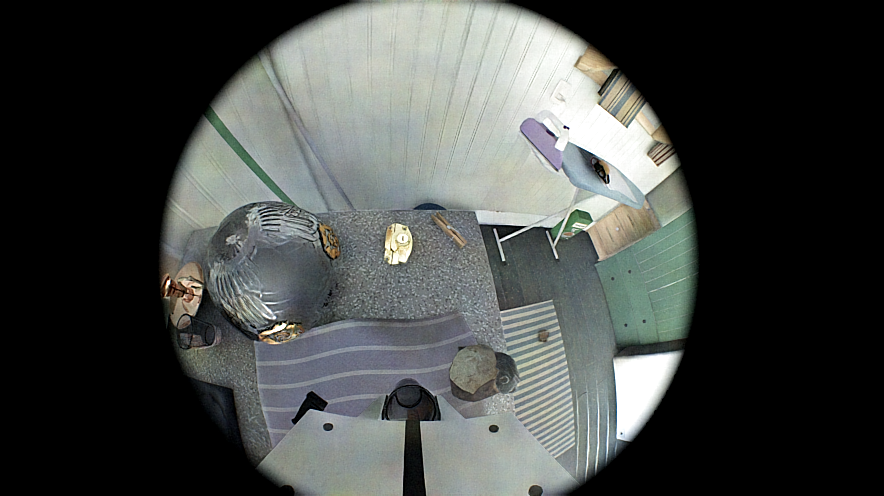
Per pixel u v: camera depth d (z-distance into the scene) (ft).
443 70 1.534
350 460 0.171
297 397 0.515
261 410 0.448
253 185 1.325
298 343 0.603
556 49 1.078
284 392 0.509
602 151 2.482
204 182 0.717
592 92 1.477
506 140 2.532
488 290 0.832
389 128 2.231
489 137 2.487
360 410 0.547
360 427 0.255
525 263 4.550
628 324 3.570
